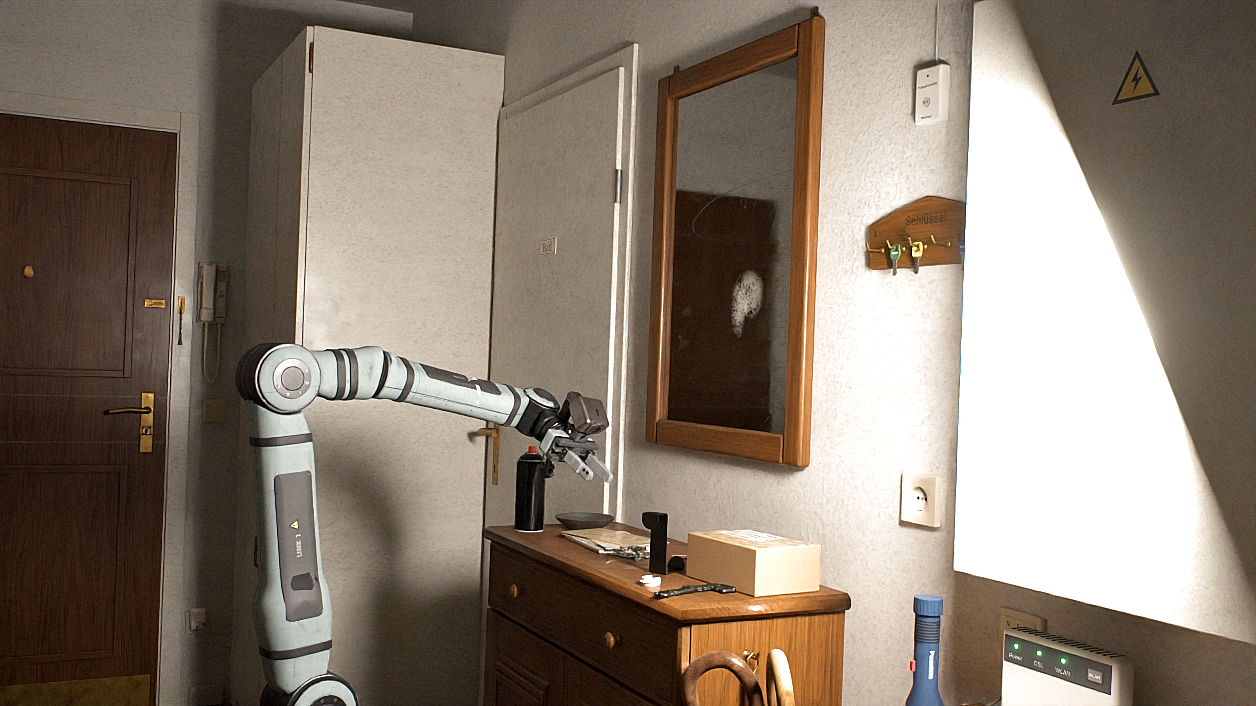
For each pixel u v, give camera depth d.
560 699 2.266
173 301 4.141
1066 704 1.491
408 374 2.174
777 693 1.575
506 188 3.497
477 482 3.593
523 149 3.387
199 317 4.160
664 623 1.914
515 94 3.529
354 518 3.422
